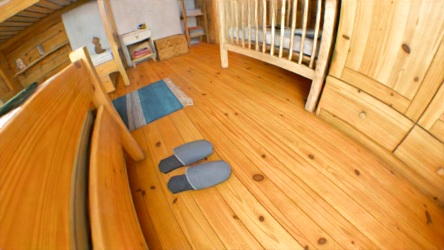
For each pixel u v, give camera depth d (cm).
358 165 48.7
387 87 36.4
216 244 35.9
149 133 79.0
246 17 128.1
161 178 56.5
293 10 61.6
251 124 78.2
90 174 20.5
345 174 47.4
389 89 35.7
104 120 37.4
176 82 128.8
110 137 37.0
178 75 141.6
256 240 35.8
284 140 67.2
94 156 24.1
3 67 63.4
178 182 53.6
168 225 41.0
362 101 49.0
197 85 119.5
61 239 6.1
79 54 30.0
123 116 93.8
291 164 56.6
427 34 15.0
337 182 45.8
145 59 211.1
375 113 44.6
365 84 45.2
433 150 20.5
